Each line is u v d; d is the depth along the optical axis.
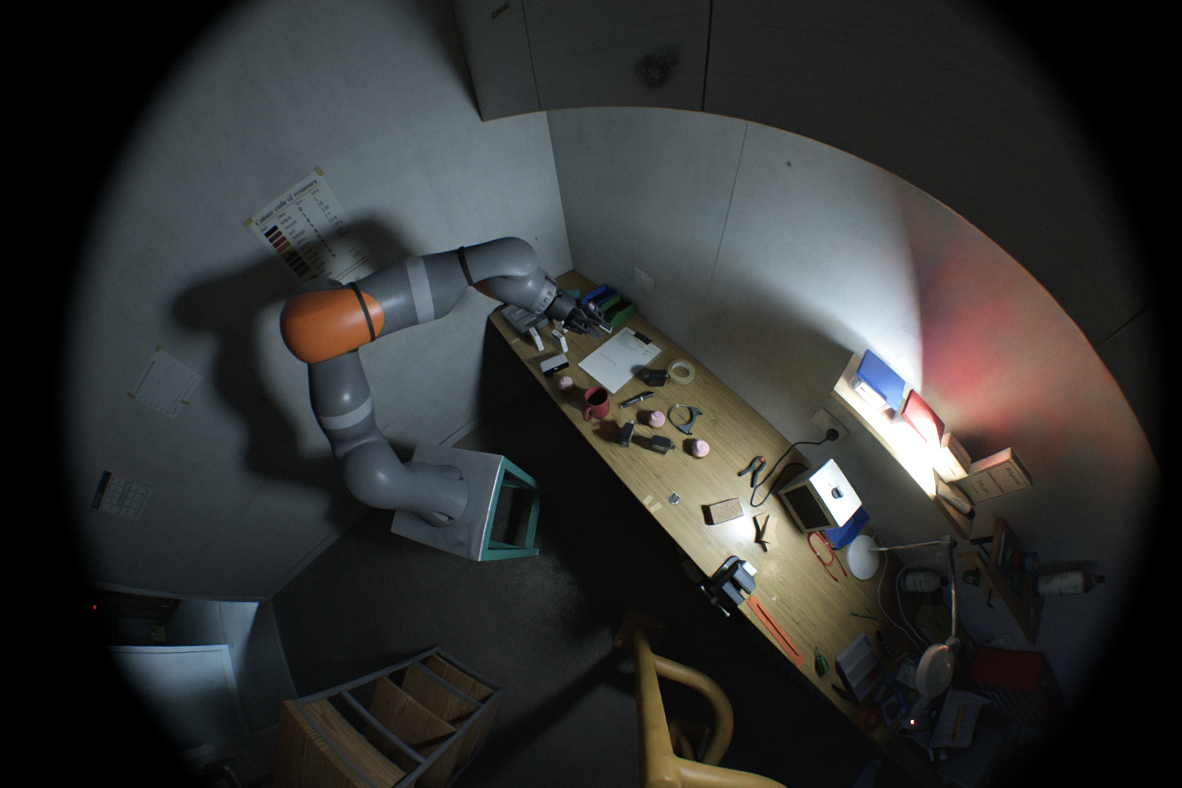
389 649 1.044
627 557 1.373
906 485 0.515
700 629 1.148
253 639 0.798
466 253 0.417
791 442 0.876
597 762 0.774
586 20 0.201
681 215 0.681
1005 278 0.159
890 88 0.083
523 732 0.864
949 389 0.331
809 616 0.588
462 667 1.029
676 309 0.988
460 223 0.873
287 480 0.886
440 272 0.401
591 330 0.703
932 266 0.266
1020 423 0.201
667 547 1.387
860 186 0.294
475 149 0.690
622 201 0.816
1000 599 0.251
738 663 1.026
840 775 0.493
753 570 0.630
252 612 0.924
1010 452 0.205
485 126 0.644
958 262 0.221
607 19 0.188
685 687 0.990
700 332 0.959
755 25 0.114
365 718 0.409
